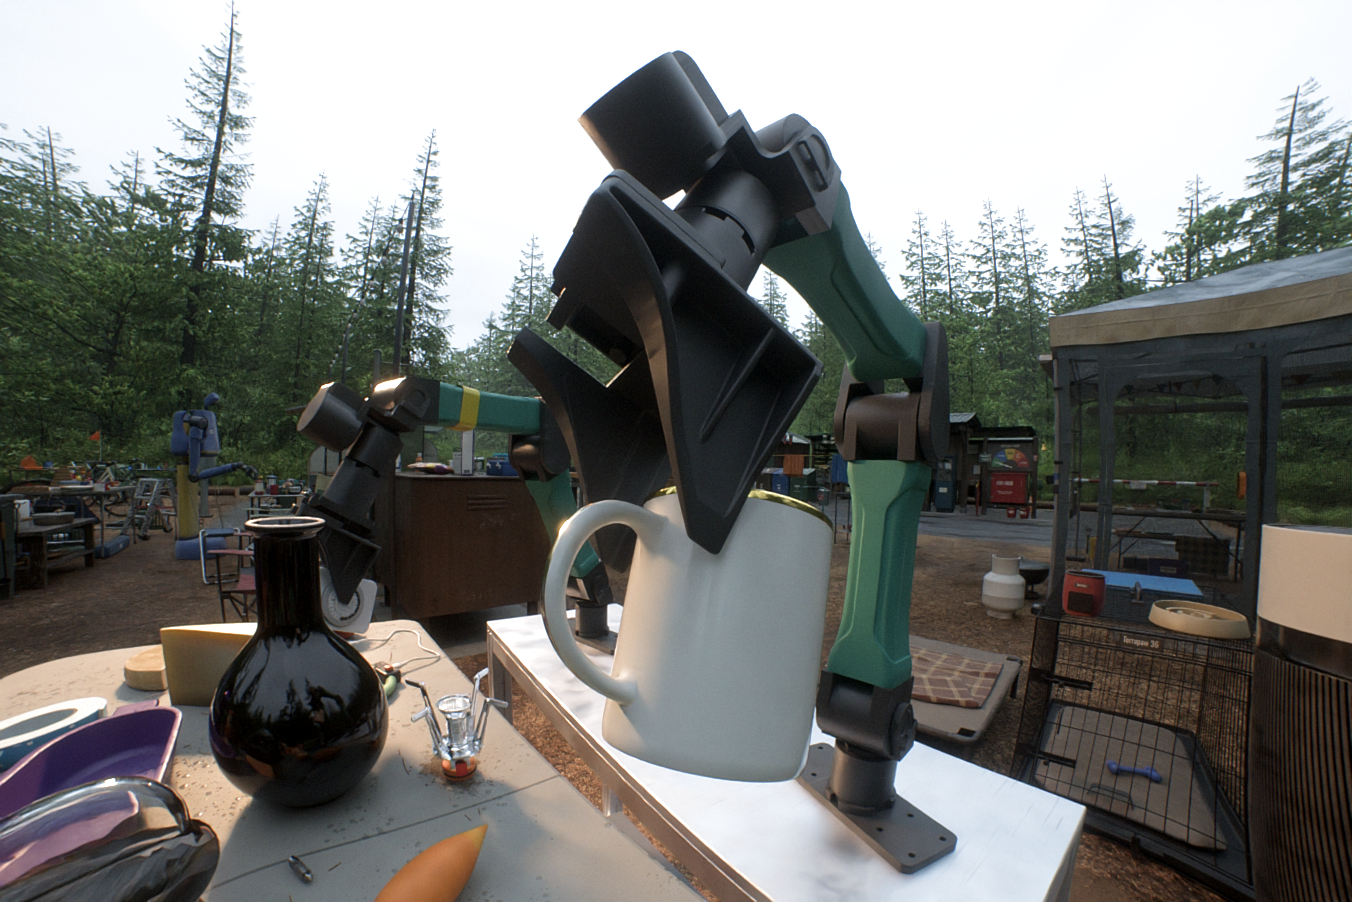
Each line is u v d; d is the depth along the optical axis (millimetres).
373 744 367
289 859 275
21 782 295
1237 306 2256
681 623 156
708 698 145
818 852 360
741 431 167
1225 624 917
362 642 749
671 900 294
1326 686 631
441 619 3026
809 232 286
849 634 404
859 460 419
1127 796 1069
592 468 218
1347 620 614
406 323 17285
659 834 441
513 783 426
